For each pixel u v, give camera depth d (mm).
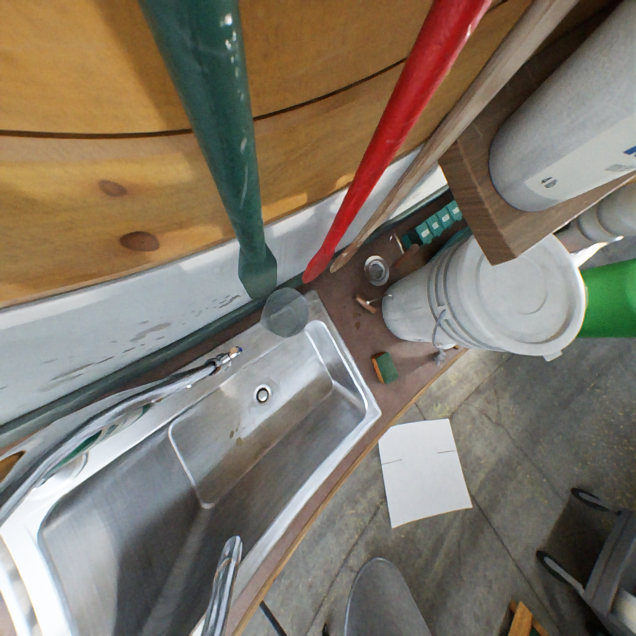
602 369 2225
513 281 382
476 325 351
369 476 1438
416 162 202
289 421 727
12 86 81
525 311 377
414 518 1484
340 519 1341
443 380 1756
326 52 117
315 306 547
